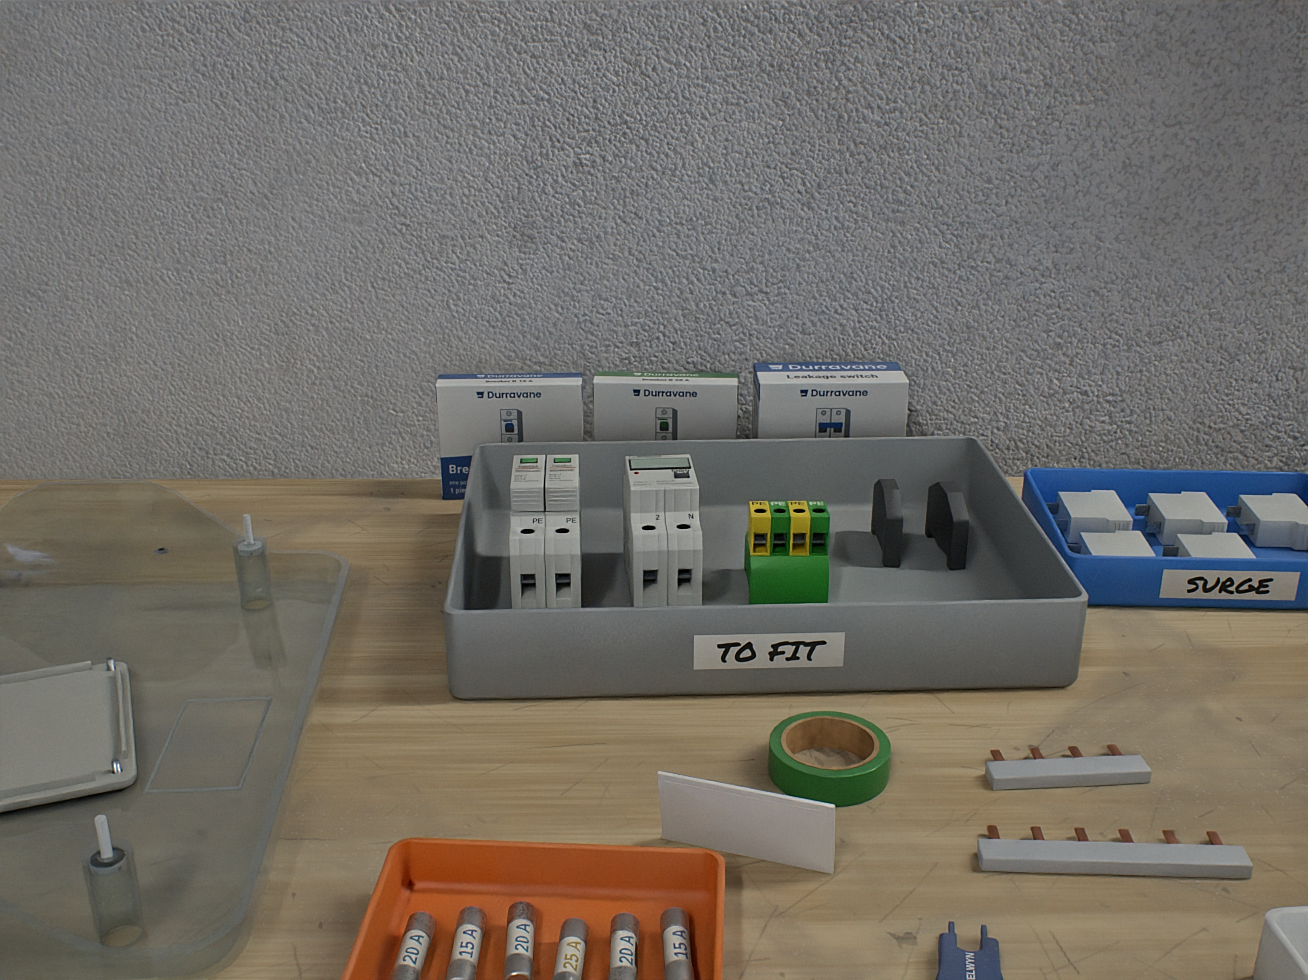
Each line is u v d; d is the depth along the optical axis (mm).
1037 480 870
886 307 931
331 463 971
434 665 710
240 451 967
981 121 886
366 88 875
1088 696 684
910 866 567
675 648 671
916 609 668
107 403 952
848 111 883
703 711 671
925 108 882
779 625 669
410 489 913
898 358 945
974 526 854
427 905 540
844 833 586
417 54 867
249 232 909
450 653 669
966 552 797
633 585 732
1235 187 903
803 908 543
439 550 831
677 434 885
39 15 856
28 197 899
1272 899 549
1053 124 887
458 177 896
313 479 928
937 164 896
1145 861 559
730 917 539
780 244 915
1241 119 887
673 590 734
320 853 574
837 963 516
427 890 547
